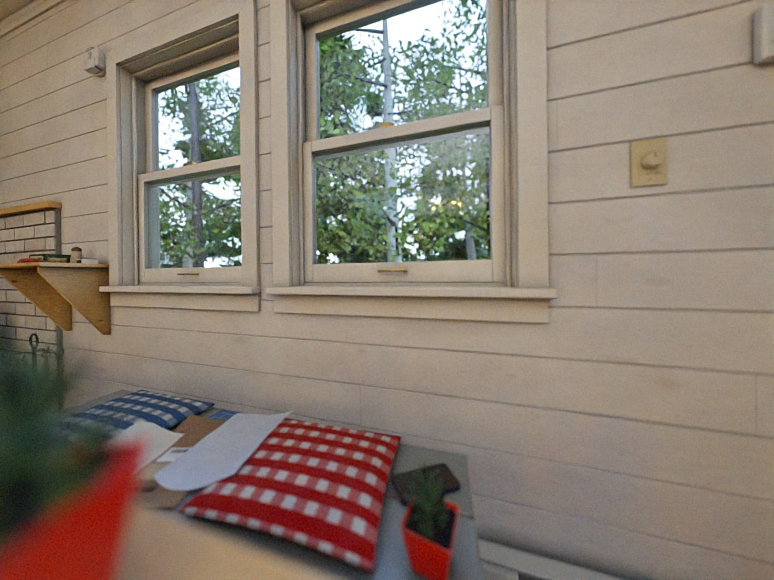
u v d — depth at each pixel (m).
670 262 0.572
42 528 0.089
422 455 0.631
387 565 0.393
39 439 0.119
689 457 0.564
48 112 1.318
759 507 0.531
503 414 0.677
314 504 0.452
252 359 0.928
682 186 0.565
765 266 0.527
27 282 1.129
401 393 0.760
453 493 0.520
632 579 0.596
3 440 0.092
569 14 0.628
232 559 0.144
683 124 0.564
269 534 0.442
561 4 0.633
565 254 0.635
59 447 0.106
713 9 0.551
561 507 0.638
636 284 0.591
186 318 1.027
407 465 0.598
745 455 0.537
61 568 0.098
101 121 1.185
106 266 1.137
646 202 0.585
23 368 0.105
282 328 0.888
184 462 0.599
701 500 0.559
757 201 0.530
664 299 0.576
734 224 0.541
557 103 0.636
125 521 0.128
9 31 1.420
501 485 0.680
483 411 0.692
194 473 0.570
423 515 0.395
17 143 1.410
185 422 0.760
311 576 0.135
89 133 1.214
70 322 1.257
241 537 0.437
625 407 0.598
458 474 0.570
